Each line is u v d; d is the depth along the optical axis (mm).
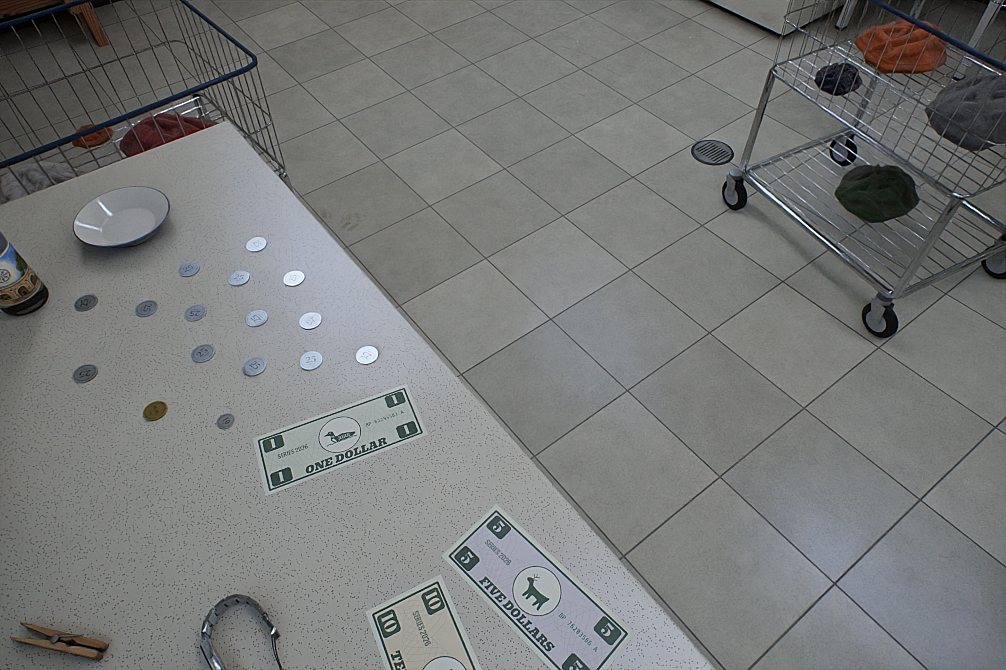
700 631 1376
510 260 2043
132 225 845
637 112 2506
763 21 2803
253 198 886
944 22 2838
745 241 2072
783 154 2100
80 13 2812
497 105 2555
